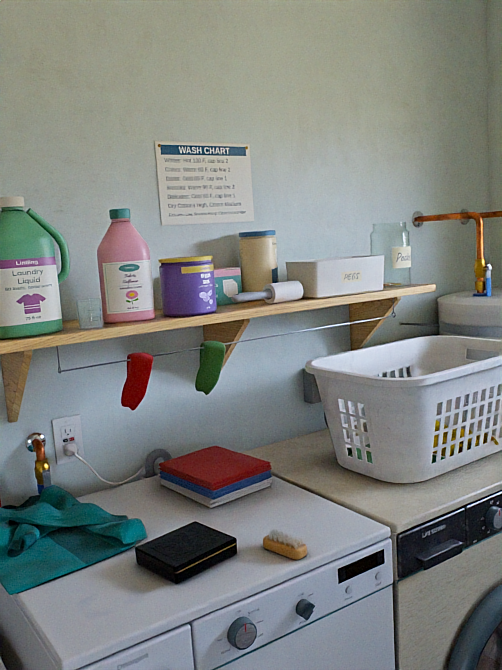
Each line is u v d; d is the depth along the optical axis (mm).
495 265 2534
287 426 2060
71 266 1635
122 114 1676
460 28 2348
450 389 1558
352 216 2138
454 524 1459
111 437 1733
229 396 1930
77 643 1020
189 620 1094
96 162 1648
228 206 1870
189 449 1869
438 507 1431
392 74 2183
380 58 2148
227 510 1486
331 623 1279
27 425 1607
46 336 1349
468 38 2376
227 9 1818
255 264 1805
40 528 1415
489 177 2504
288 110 1961
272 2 1898
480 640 1481
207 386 1568
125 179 1695
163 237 1768
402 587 1386
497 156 2464
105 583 1197
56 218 1604
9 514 1465
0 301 1326
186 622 1091
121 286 1488
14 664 1282
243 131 1880
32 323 1361
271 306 1653
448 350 1995
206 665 1118
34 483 1629
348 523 1379
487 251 2537
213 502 1506
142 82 1698
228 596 1134
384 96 2172
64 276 1440
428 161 2314
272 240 1814
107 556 1289
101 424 1714
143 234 1735
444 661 1500
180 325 1513
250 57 1873
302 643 1241
